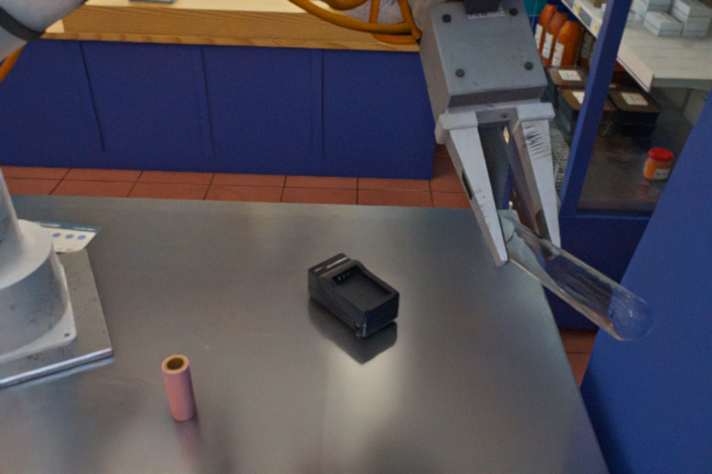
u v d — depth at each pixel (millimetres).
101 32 2337
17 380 563
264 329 631
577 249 1704
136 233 761
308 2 432
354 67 2404
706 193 425
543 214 418
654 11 1804
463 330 638
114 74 2435
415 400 562
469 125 434
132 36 2331
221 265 714
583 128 1506
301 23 2307
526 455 519
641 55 1603
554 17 2345
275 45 2341
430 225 794
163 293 672
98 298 650
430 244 760
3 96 2493
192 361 593
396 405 557
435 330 637
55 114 2532
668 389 468
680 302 454
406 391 570
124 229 767
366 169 2651
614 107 1938
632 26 1799
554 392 575
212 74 2428
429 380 582
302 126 2545
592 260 1724
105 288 676
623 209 1678
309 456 512
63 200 817
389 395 566
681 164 459
